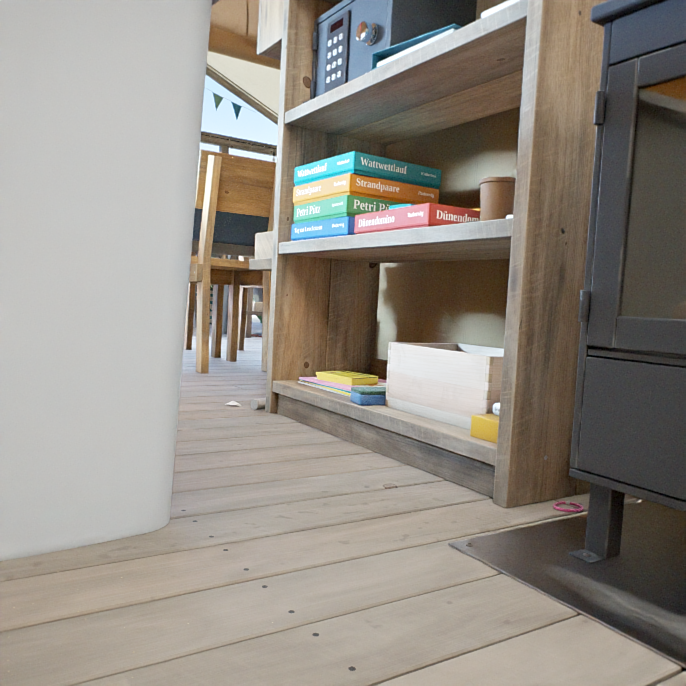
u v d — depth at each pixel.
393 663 0.559
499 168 1.559
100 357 0.758
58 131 0.698
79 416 0.752
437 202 1.601
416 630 0.618
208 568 0.733
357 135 1.752
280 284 1.708
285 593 0.681
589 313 0.809
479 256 1.430
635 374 0.756
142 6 0.736
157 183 0.775
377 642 0.593
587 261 0.816
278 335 1.718
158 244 0.787
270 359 1.722
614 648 0.604
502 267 1.560
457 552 0.821
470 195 1.657
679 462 0.711
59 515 0.753
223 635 0.591
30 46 0.672
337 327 1.816
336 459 1.266
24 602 0.632
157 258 0.788
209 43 4.197
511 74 1.237
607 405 0.788
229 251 3.496
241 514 0.919
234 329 3.004
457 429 1.171
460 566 0.777
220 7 4.344
